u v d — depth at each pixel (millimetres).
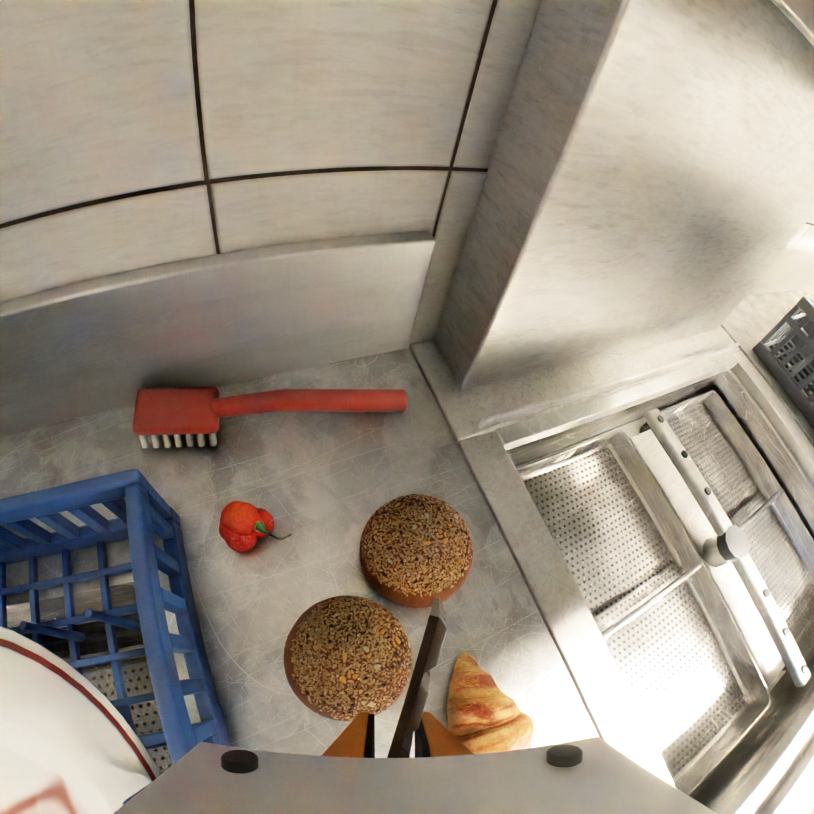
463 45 240
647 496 533
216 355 374
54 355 287
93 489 230
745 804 228
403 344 476
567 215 296
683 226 360
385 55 231
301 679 234
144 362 341
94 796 144
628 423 624
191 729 177
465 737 241
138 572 208
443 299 470
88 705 175
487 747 231
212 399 356
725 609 421
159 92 195
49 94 161
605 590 454
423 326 496
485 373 453
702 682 392
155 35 166
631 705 291
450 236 394
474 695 262
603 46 186
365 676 235
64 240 238
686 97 227
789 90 239
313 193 303
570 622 333
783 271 778
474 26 229
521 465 544
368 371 455
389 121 274
